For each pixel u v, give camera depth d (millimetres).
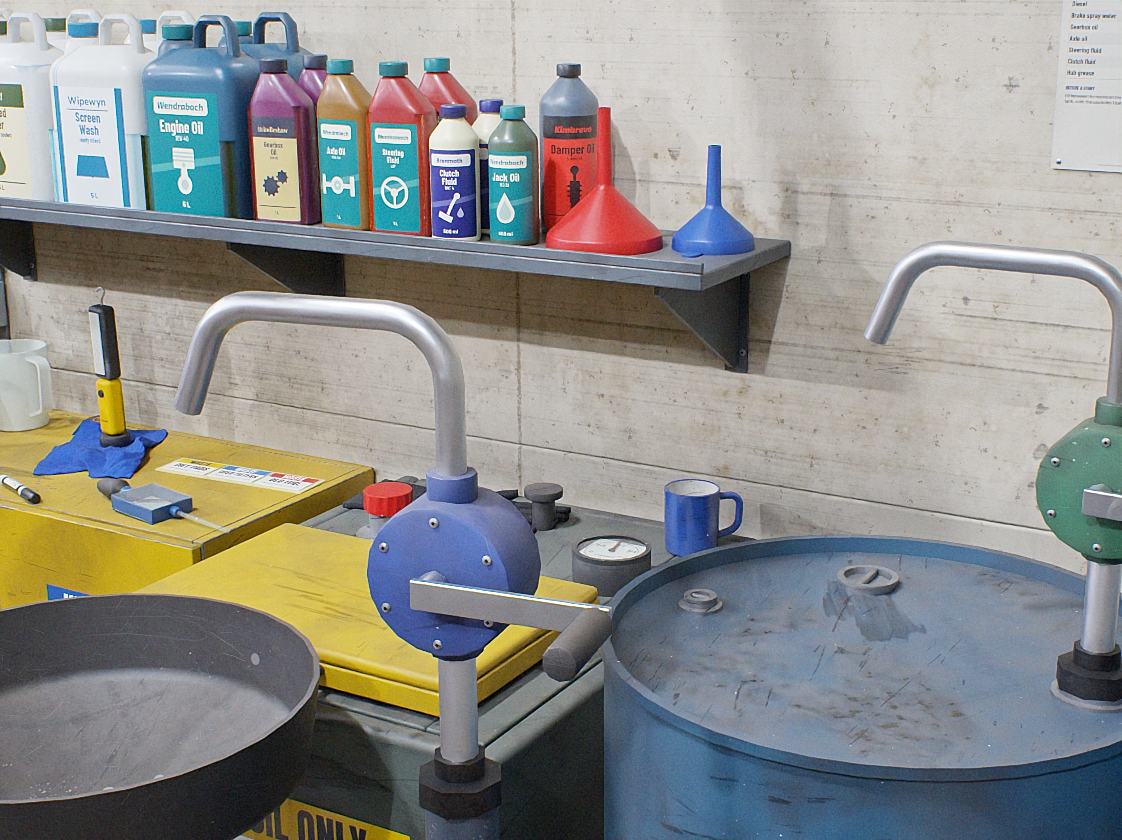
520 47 2473
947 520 2308
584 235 2219
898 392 2299
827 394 2355
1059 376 2178
